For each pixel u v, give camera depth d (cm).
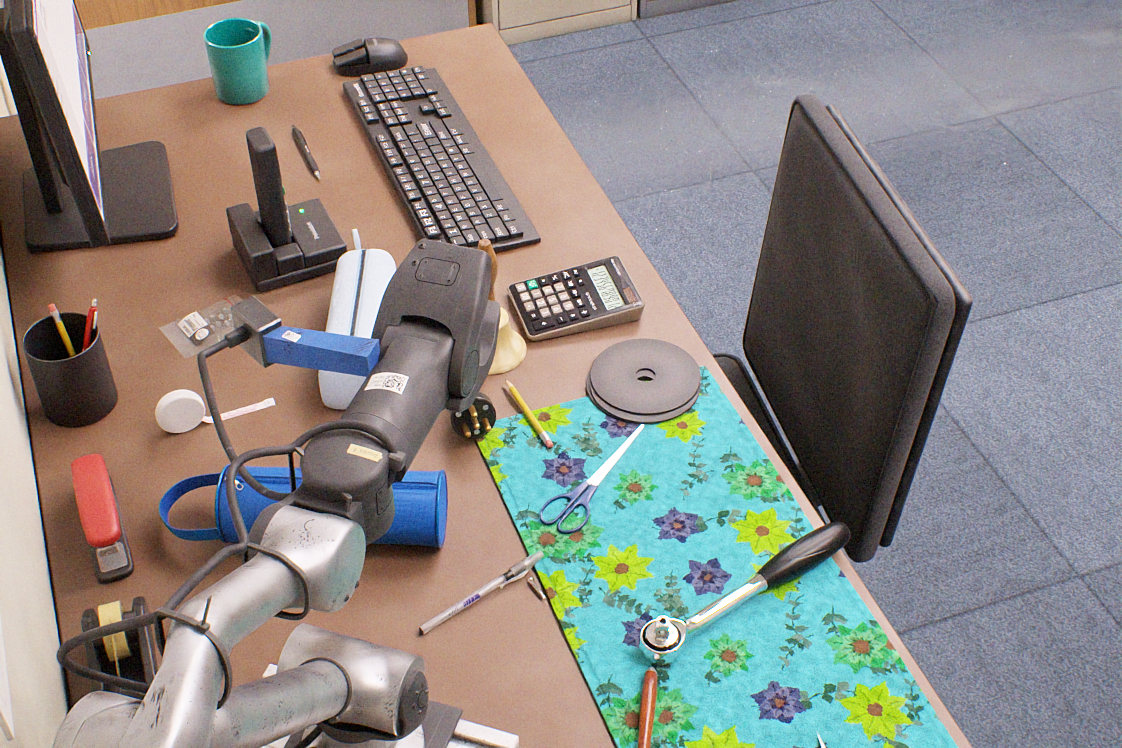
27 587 130.1
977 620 235.1
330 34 353.0
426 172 195.3
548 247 186.8
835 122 179.2
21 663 115.1
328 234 182.7
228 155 202.5
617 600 145.0
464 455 160.3
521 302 176.9
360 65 216.0
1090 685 225.9
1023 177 322.8
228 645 91.4
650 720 133.5
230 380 169.4
